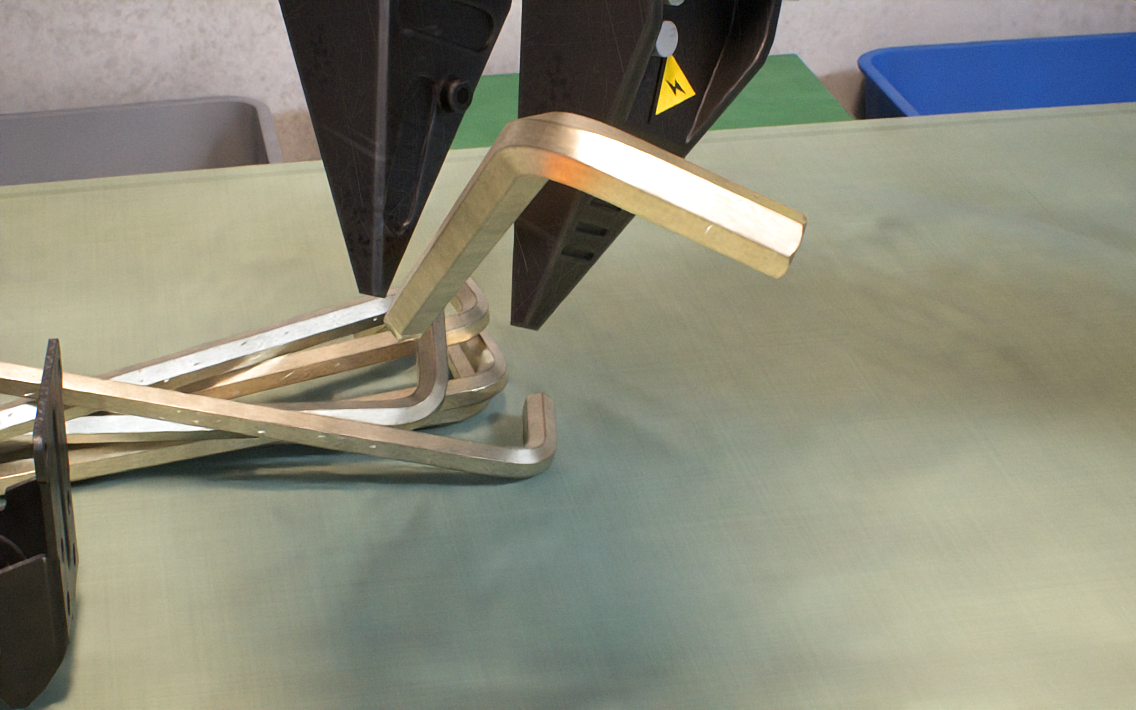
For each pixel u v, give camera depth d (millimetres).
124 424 687
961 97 1672
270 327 717
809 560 655
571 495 688
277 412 679
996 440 714
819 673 606
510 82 1603
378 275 429
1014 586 641
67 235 862
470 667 610
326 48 429
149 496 691
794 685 601
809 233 853
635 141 331
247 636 624
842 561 654
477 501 686
